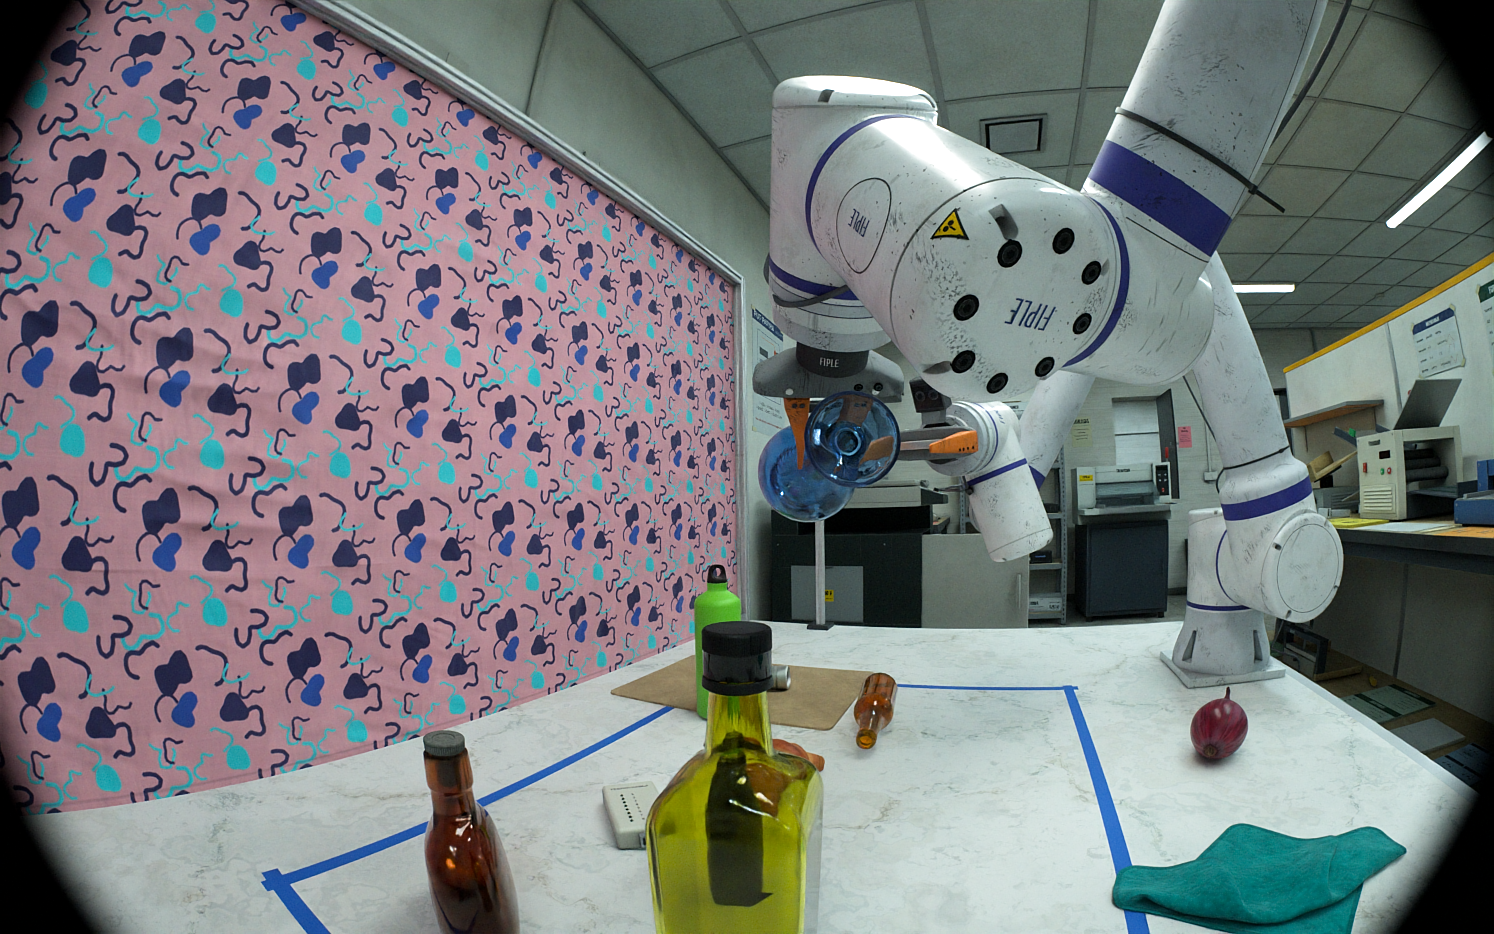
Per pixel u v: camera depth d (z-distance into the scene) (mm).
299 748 487
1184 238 214
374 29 555
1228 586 654
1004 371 214
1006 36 1467
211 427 442
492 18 1069
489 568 826
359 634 603
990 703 811
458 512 780
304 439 557
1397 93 870
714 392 1559
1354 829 217
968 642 1218
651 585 1231
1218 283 602
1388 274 2299
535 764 627
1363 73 907
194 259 408
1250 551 581
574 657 983
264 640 478
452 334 781
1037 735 657
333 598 576
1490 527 486
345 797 450
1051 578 4314
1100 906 290
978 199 172
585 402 1068
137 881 174
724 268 1590
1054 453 826
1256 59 145
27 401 228
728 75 1796
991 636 1251
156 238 357
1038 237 172
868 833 476
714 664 245
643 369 1253
